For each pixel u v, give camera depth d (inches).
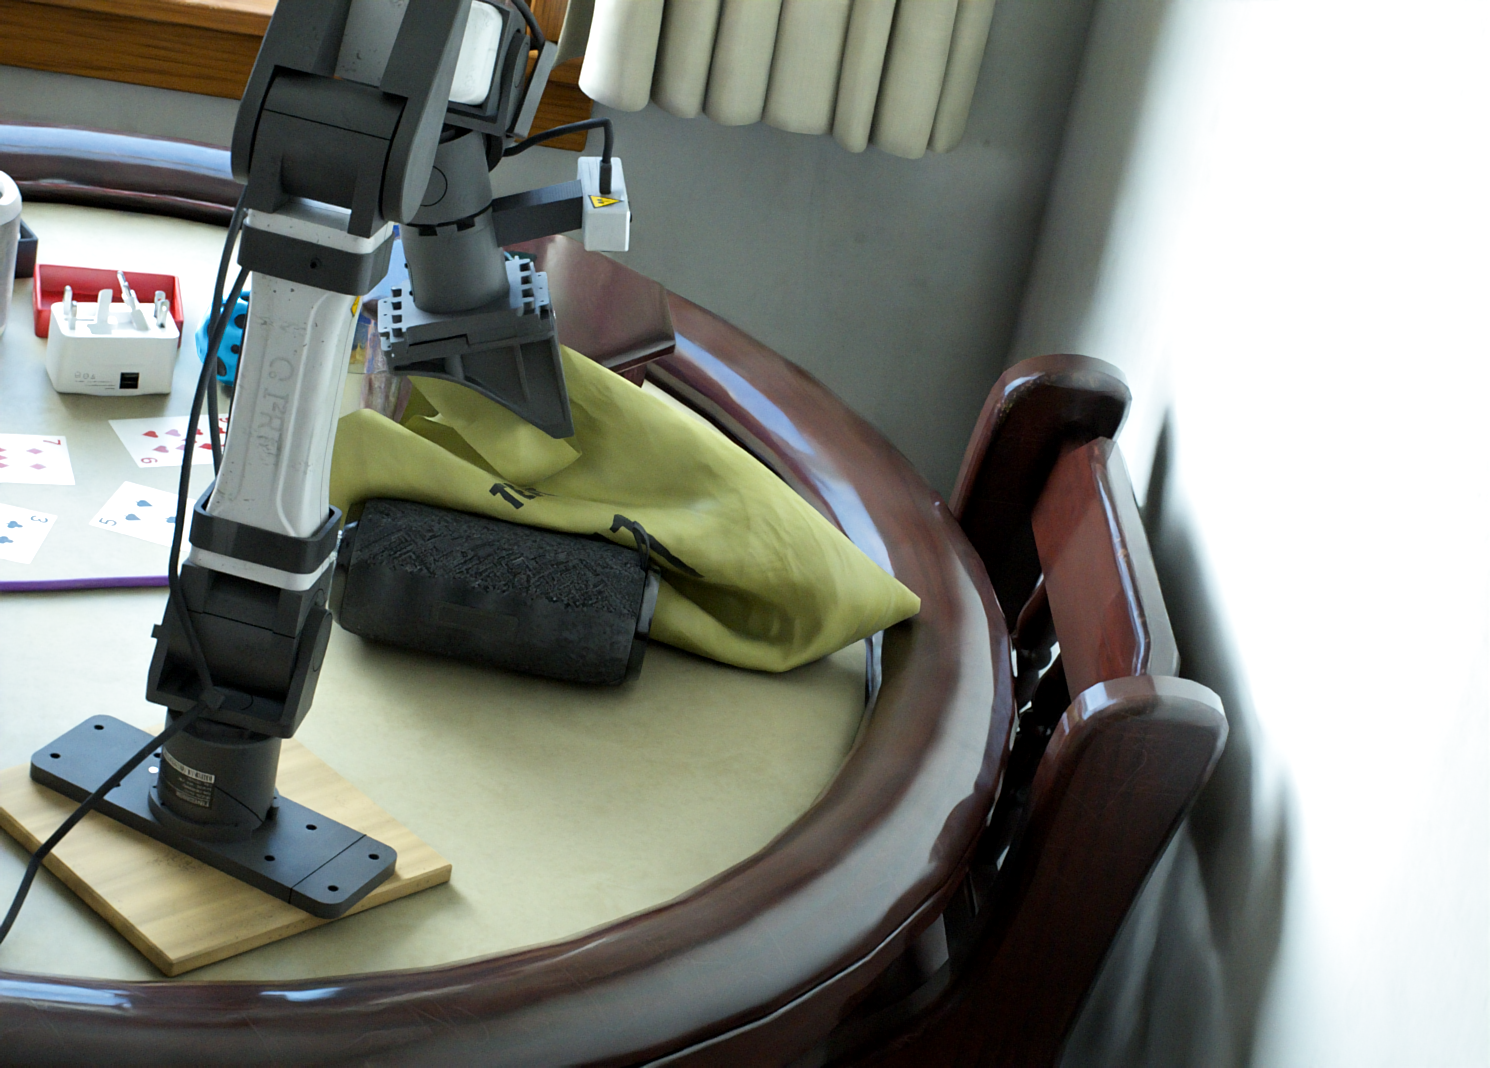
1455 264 75.36
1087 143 112.34
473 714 83.31
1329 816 78.64
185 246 102.43
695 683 86.47
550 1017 71.49
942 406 120.91
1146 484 98.96
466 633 83.93
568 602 83.60
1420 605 74.57
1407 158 79.63
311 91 70.80
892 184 116.97
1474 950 68.51
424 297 83.00
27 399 92.59
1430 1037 70.23
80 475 89.62
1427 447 75.54
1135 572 88.72
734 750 84.13
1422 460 75.75
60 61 112.76
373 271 71.75
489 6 78.55
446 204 81.70
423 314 83.05
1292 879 80.65
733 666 87.53
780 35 109.50
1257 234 91.17
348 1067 69.13
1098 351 106.92
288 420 72.49
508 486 85.10
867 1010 94.36
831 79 109.91
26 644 82.23
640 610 83.89
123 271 98.35
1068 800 83.01
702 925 74.94
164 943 72.46
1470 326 73.86
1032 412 97.31
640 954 73.63
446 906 76.35
